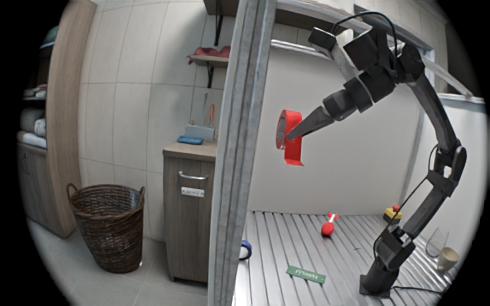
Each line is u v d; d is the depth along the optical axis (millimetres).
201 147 1053
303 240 657
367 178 823
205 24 1188
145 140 1343
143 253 1335
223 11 1098
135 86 1250
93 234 879
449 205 542
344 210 852
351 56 311
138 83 1248
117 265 1017
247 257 524
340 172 806
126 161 1368
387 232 422
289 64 699
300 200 823
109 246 945
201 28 1193
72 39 921
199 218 1021
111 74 1210
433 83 1342
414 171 805
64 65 934
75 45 982
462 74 2117
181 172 957
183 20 1168
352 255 579
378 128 774
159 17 1144
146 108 1293
